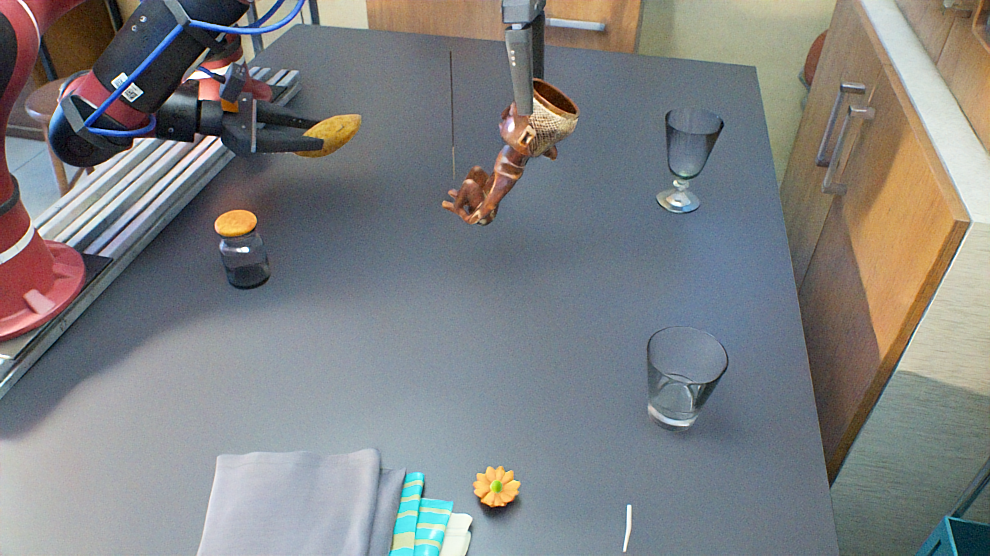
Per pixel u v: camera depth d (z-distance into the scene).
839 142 1.155
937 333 0.872
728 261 1.057
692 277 1.027
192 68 0.845
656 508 0.734
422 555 0.666
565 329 0.940
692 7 2.257
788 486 0.755
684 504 0.738
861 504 1.104
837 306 1.153
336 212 1.144
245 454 0.767
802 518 0.725
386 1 2.005
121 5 2.749
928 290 0.840
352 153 1.290
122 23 2.753
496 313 0.963
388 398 0.845
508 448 0.791
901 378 0.930
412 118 1.397
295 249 1.067
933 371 0.910
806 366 0.892
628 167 1.262
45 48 2.411
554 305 0.977
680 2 2.257
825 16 2.176
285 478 0.728
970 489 0.913
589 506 0.735
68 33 2.601
